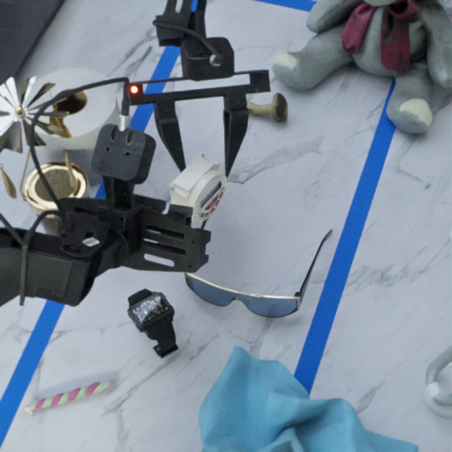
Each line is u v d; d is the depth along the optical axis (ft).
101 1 4.832
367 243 4.024
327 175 4.214
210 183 3.663
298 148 4.298
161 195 4.191
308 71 4.364
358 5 4.452
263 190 4.185
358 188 4.171
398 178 4.192
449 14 4.647
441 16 4.279
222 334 3.827
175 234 3.240
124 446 3.597
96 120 4.002
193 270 3.200
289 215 4.112
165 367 3.761
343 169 4.228
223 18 4.736
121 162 3.047
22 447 3.609
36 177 3.902
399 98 4.250
